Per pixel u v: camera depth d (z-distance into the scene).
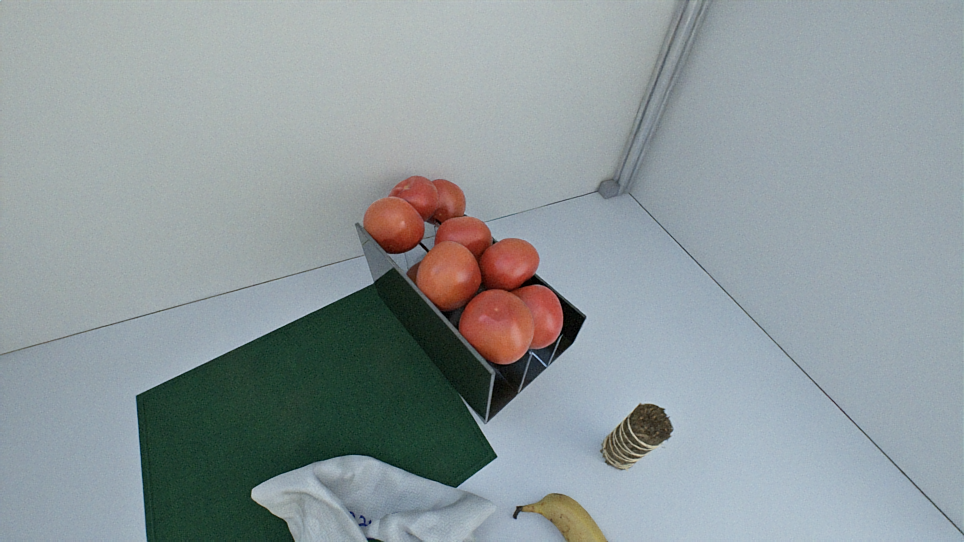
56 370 0.517
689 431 0.472
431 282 0.383
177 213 0.474
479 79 0.491
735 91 0.505
